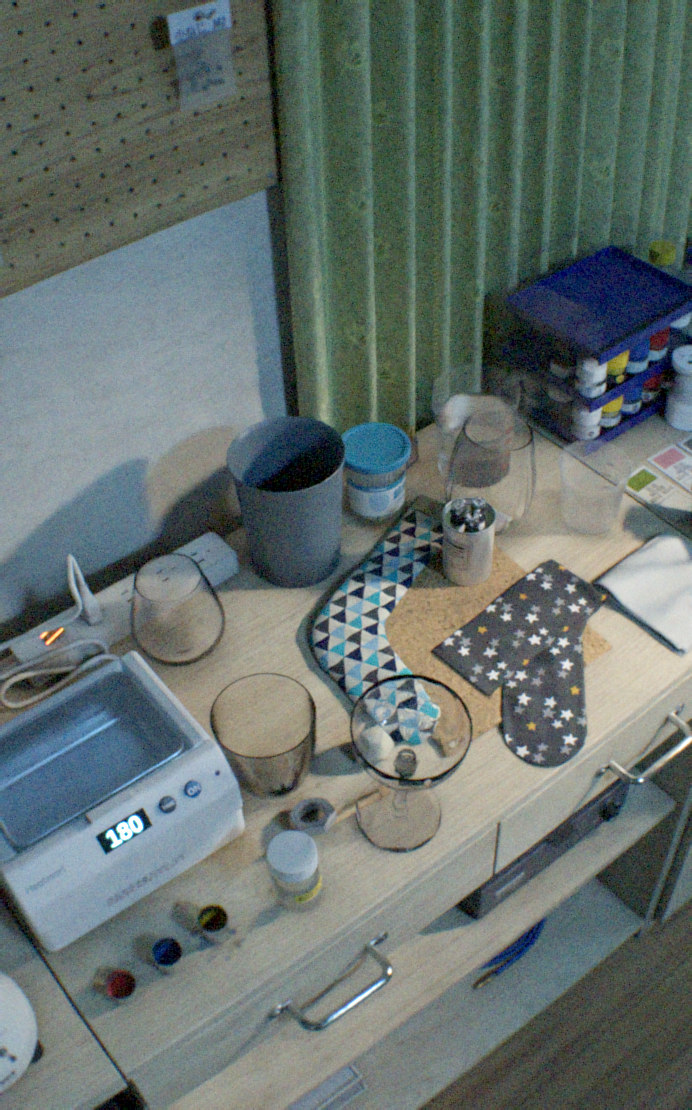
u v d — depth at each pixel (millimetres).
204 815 907
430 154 1159
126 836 869
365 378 1277
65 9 853
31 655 1094
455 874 994
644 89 1290
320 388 1248
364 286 1193
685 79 1347
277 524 1108
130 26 919
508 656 1091
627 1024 1590
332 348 1278
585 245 1418
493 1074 1549
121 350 1114
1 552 1156
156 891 936
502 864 1055
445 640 1112
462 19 1089
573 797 1074
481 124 1153
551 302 1299
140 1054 832
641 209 1449
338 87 1049
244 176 1064
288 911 919
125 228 1014
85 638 1098
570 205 1333
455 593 1158
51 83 885
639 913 1644
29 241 958
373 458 1184
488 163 1244
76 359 1085
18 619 1221
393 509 1228
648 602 1135
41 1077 818
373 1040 1222
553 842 1310
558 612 1127
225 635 1137
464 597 1153
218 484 1306
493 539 1143
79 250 996
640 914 1643
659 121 1354
